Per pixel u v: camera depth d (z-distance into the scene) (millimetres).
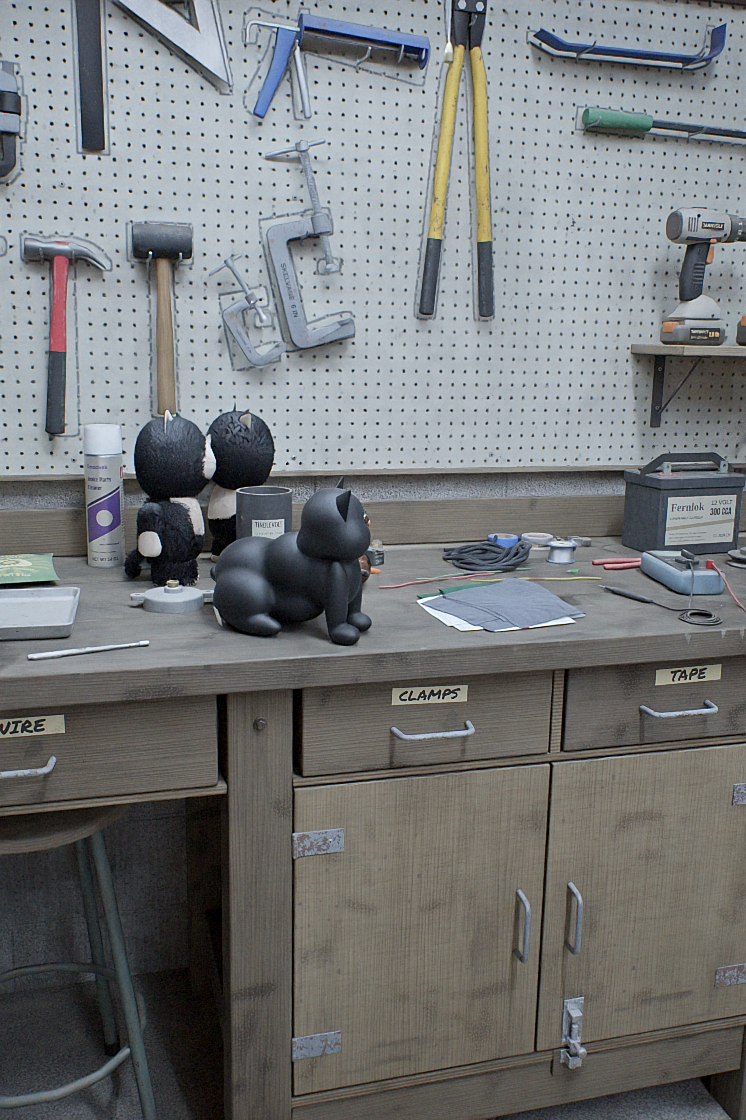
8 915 2057
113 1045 1909
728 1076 1793
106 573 1780
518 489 2167
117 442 1794
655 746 1568
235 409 1843
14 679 1252
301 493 2042
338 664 1362
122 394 1886
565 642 1448
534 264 2048
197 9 1762
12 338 1817
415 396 2066
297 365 1962
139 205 1828
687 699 1561
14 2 1712
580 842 1564
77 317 1838
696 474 2022
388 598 1650
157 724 1344
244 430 1776
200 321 1897
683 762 1586
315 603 1424
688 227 1976
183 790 1377
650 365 2162
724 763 1607
